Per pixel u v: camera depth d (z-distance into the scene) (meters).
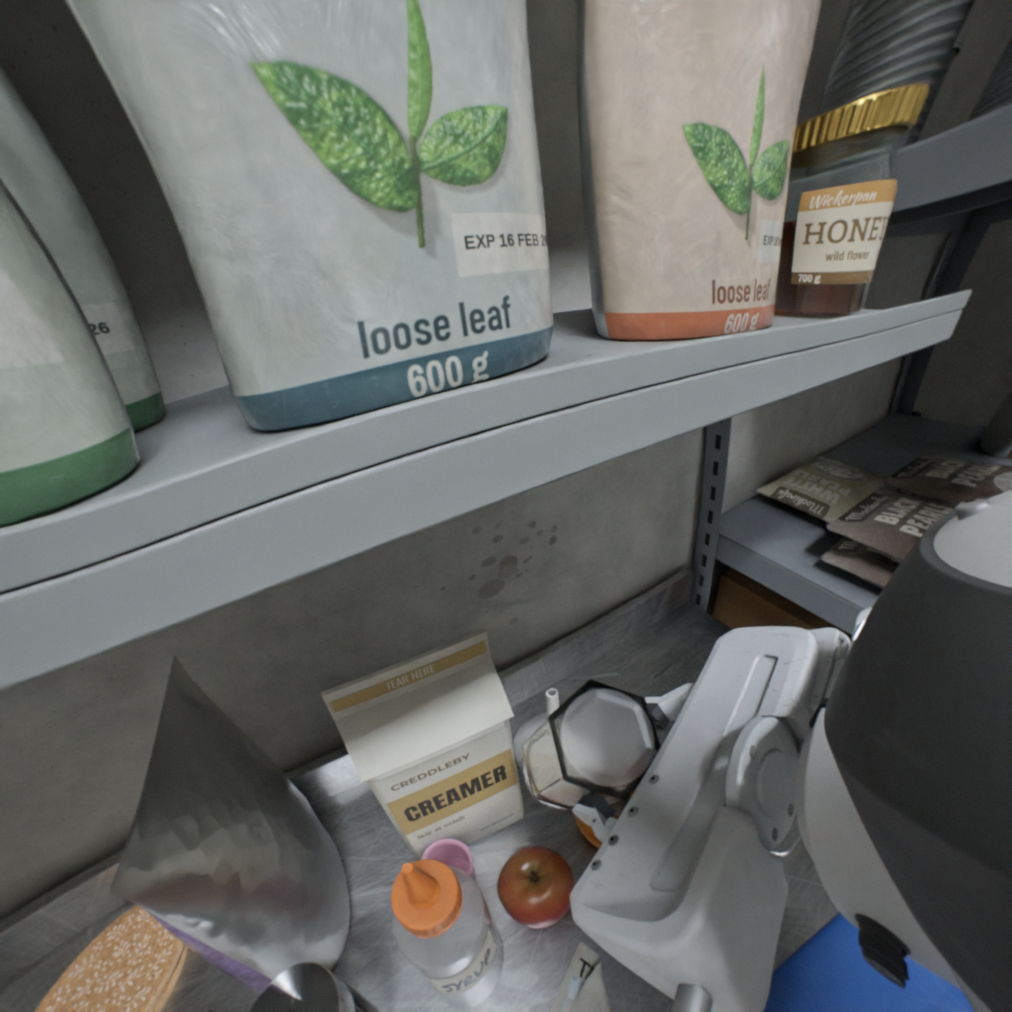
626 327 0.222
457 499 0.124
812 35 0.192
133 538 0.084
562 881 0.332
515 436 0.126
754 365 0.172
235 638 0.378
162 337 0.268
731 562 0.629
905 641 0.052
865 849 0.122
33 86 0.207
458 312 0.153
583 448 0.140
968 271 0.903
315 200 0.113
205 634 0.361
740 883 0.151
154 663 0.344
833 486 0.638
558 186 0.369
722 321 0.218
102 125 0.220
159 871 0.204
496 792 0.390
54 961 0.363
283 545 0.104
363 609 0.438
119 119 0.221
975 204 0.537
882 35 0.353
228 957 0.237
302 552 0.107
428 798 0.350
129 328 0.190
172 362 0.277
